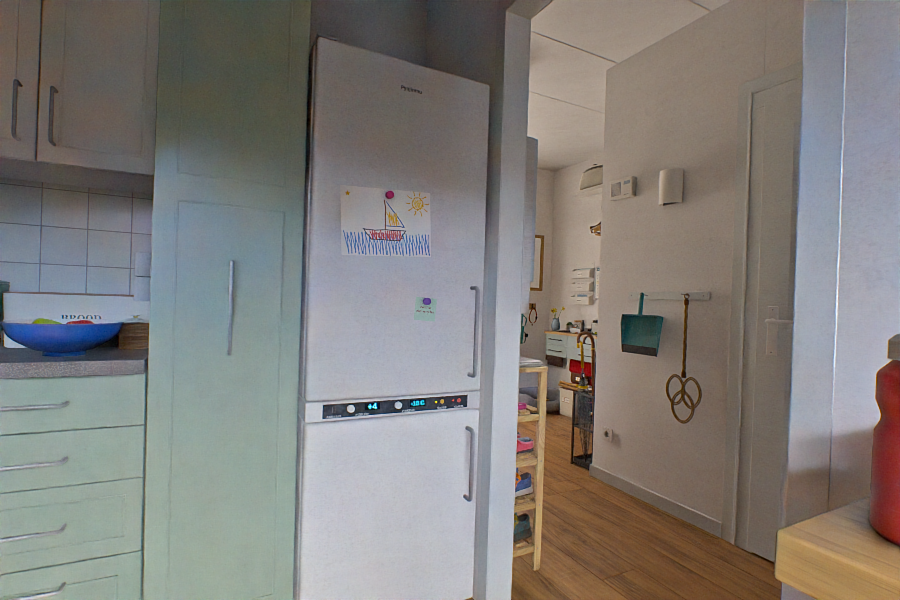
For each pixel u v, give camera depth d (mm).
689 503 2354
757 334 2062
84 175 1456
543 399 1882
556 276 5153
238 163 1327
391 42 2131
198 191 1282
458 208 1572
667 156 2525
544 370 1877
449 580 1589
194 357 1287
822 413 734
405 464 1505
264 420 1375
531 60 2858
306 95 1408
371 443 1450
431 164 1522
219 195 1306
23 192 1543
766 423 2018
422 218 1512
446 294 1559
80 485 1175
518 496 1892
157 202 1238
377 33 2100
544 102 3448
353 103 1400
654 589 1780
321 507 1383
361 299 1425
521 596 1714
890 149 669
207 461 1308
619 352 2790
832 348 724
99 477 1193
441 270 1548
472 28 1806
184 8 1254
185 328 1276
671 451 2456
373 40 2092
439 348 1551
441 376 1557
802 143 769
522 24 1621
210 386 1307
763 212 2052
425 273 1522
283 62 1376
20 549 1122
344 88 1386
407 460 1508
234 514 1343
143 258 1310
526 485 1924
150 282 1319
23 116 1292
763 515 2017
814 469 741
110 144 1386
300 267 1412
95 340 1211
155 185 1235
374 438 1455
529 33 1635
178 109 1255
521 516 1973
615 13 2366
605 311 2898
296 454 1420
